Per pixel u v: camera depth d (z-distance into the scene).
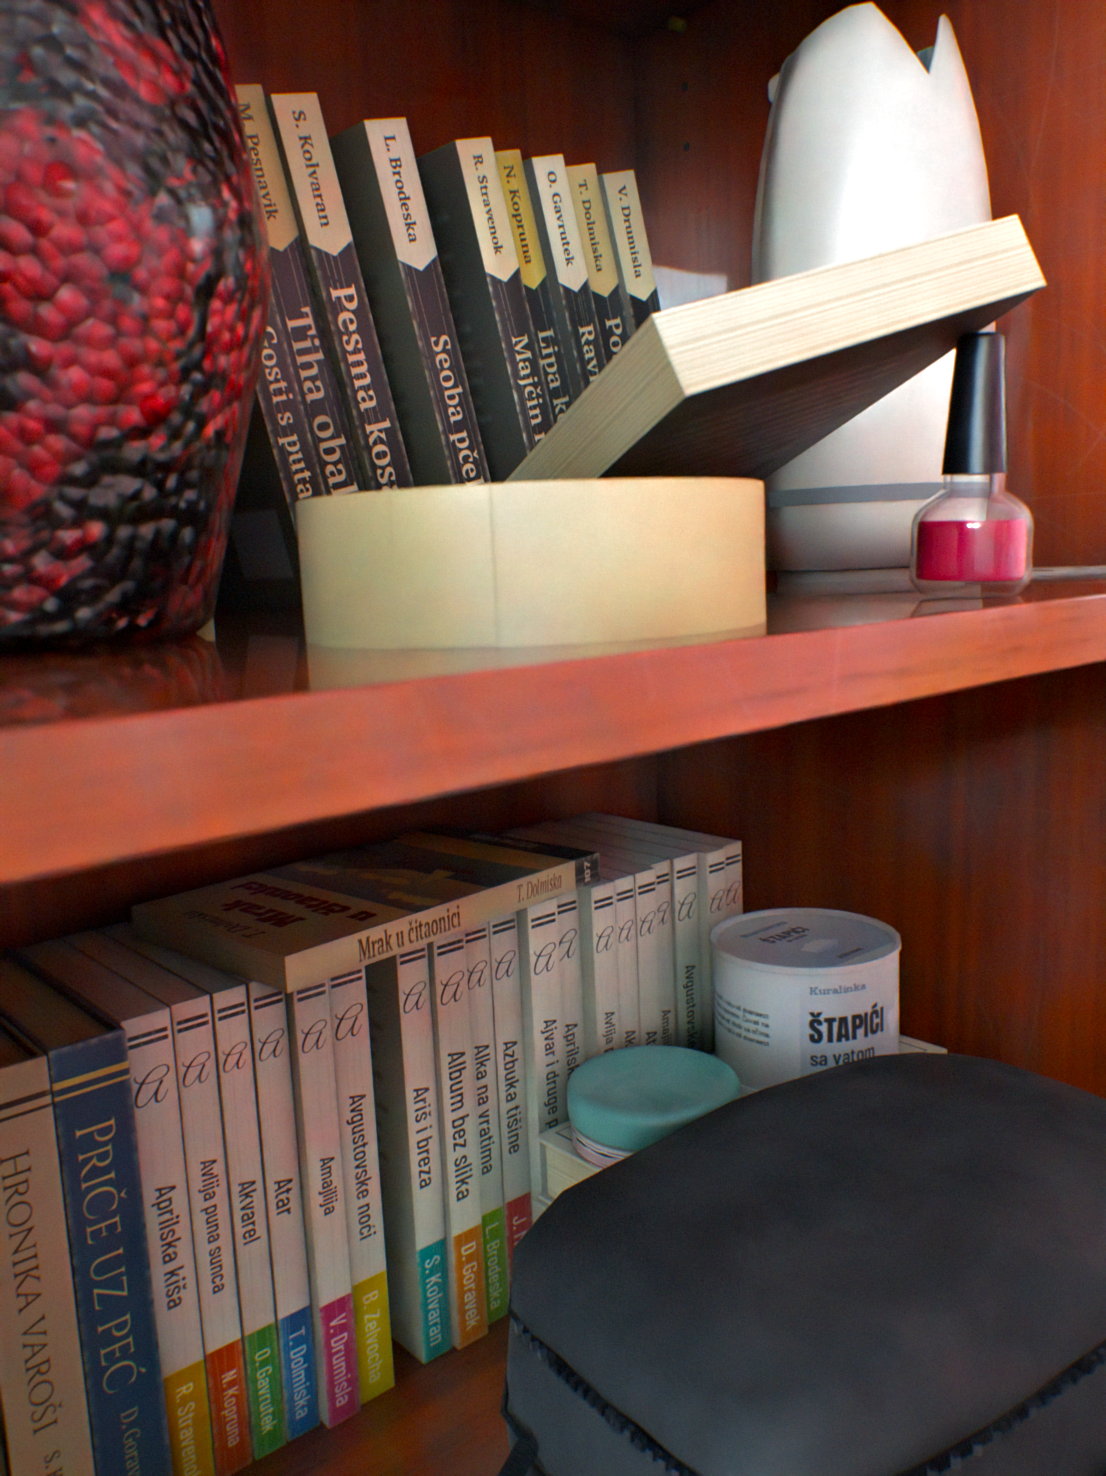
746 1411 0.304
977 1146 0.407
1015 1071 0.494
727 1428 0.303
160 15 0.255
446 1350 0.524
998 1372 0.323
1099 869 0.557
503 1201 0.542
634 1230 0.374
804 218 0.444
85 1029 0.415
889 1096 0.444
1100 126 0.513
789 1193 0.393
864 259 0.279
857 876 0.662
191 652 0.245
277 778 0.160
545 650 0.212
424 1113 0.504
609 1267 0.359
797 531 0.467
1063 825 0.568
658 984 0.587
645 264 0.532
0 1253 0.383
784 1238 0.368
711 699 0.215
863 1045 0.544
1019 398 0.556
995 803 0.593
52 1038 0.409
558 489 0.221
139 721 0.147
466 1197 0.520
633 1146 0.482
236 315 0.277
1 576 0.254
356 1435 0.477
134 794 0.147
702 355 0.260
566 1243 0.373
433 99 0.618
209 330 0.268
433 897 0.496
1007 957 0.599
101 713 0.149
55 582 0.259
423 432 0.479
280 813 0.160
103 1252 0.408
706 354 0.261
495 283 0.481
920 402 0.446
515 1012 0.536
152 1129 0.424
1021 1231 0.356
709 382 0.260
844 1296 0.337
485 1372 0.510
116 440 0.257
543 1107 0.543
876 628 0.246
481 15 0.633
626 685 0.200
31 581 0.257
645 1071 0.525
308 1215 0.468
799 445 0.386
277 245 0.421
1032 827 0.580
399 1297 0.525
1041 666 0.292
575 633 0.225
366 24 0.589
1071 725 0.558
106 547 0.263
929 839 0.624
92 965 0.473
